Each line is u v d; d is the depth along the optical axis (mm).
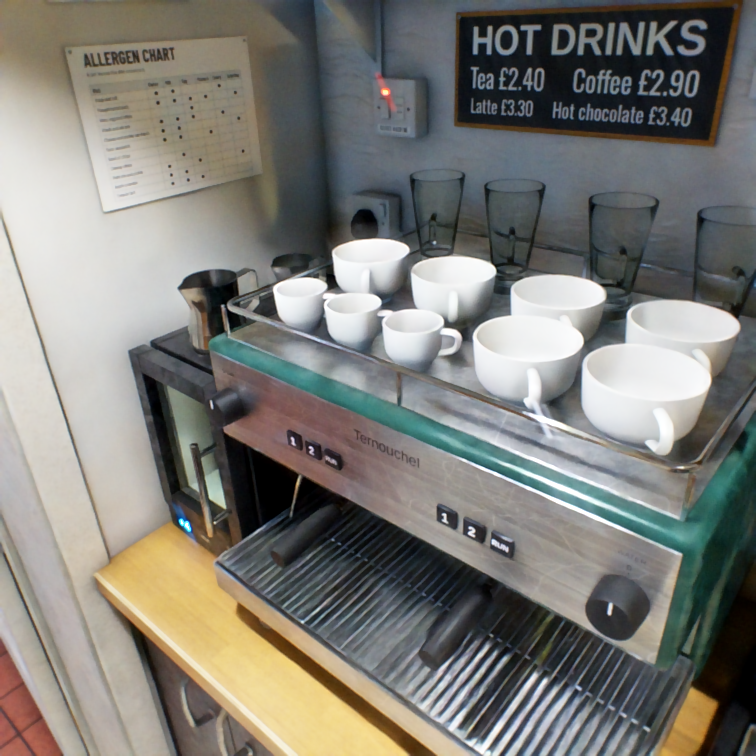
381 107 1046
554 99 897
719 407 612
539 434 585
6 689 1922
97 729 1416
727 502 506
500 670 745
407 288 908
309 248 1268
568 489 523
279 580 876
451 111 1016
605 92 850
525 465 550
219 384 810
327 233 1293
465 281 825
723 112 778
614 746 661
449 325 779
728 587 713
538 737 672
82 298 947
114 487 1084
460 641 622
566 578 553
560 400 634
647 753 692
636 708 696
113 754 1407
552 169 945
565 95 885
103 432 1038
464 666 792
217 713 1080
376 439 648
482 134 996
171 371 932
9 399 894
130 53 895
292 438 740
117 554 1120
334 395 672
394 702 724
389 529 1008
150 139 952
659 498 503
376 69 1067
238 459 938
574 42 851
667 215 866
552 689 719
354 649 819
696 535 471
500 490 563
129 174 943
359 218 1146
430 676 782
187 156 1006
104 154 908
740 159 785
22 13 788
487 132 990
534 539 559
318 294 766
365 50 1036
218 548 1077
